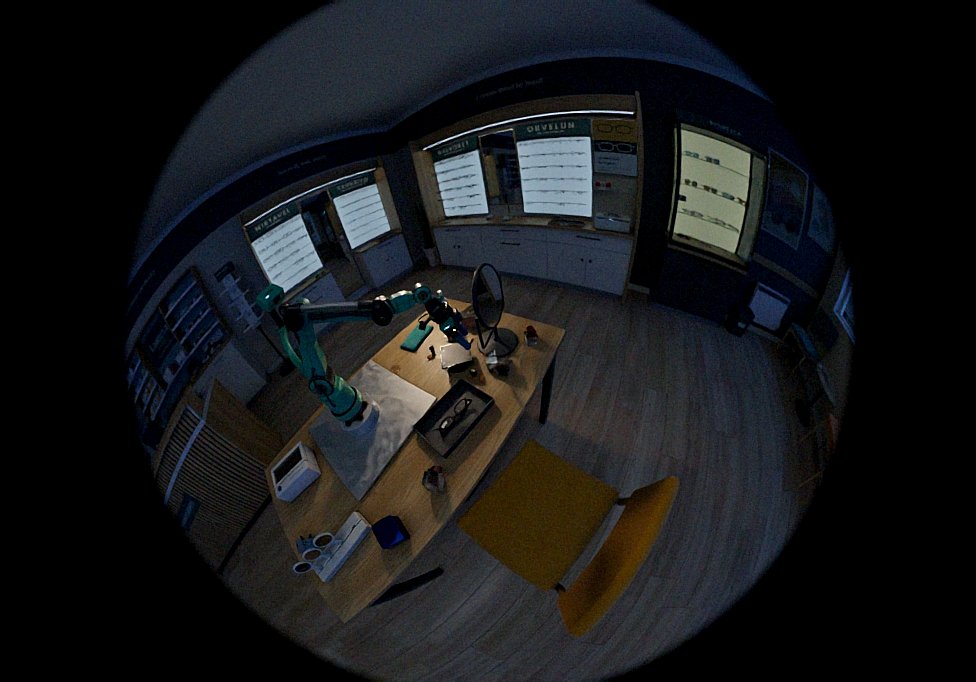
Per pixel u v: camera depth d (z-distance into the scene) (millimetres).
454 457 473
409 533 326
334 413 480
